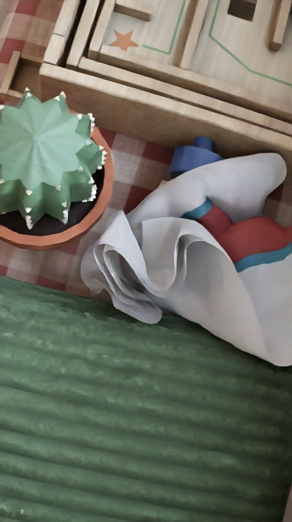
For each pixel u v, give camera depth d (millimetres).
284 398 461
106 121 538
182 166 503
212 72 508
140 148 553
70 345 456
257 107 500
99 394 444
